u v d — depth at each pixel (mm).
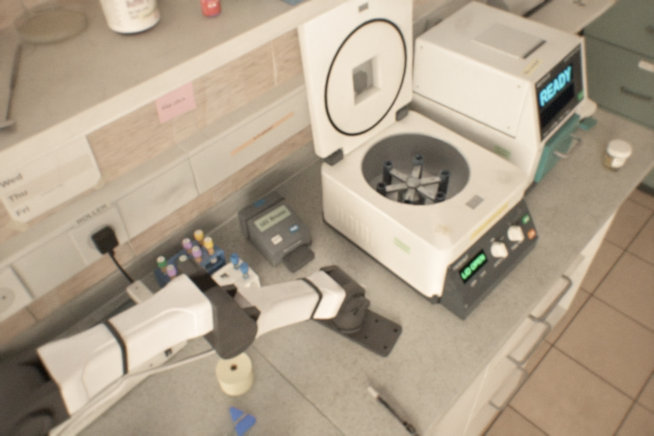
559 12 1689
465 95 1177
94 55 670
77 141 872
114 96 608
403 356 992
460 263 995
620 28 2185
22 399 547
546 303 1338
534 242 1118
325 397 943
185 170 1025
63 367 578
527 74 1077
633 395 1854
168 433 907
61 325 1029
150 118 957
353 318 990
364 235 1099
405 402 933
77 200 930
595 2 1728
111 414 932
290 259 1126
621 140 1392
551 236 1179
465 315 1018
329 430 904
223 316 672
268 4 751
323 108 1013
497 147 1195
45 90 620
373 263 1141
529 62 1107
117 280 1078
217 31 703
